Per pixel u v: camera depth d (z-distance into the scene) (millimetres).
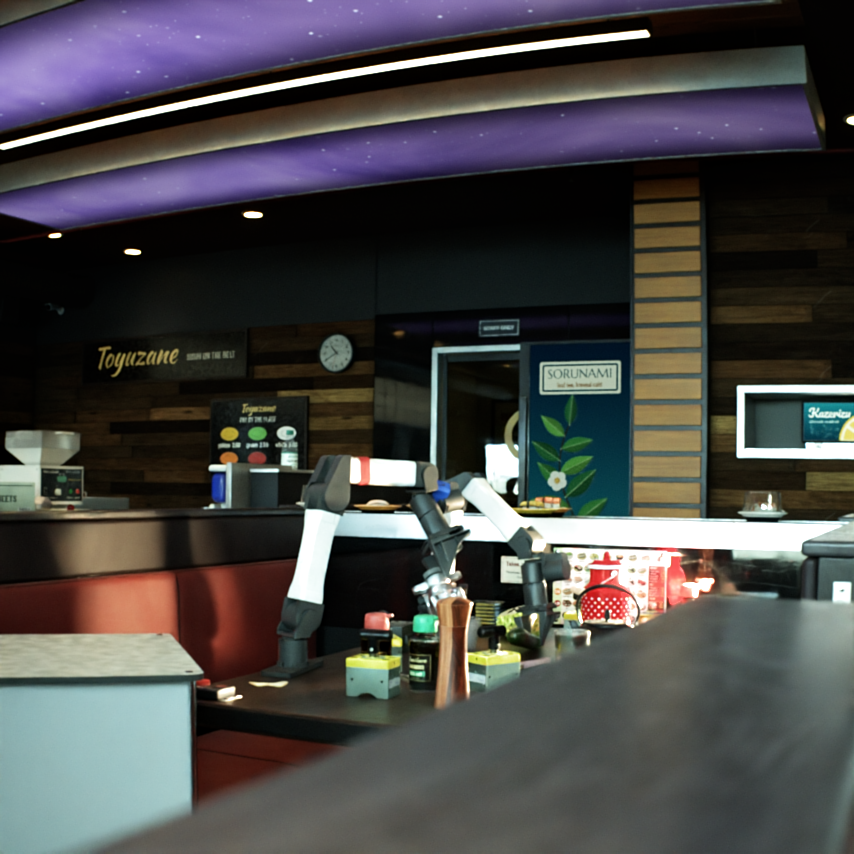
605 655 397
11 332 9082
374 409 7997
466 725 275
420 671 2113
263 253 8376
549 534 3169
